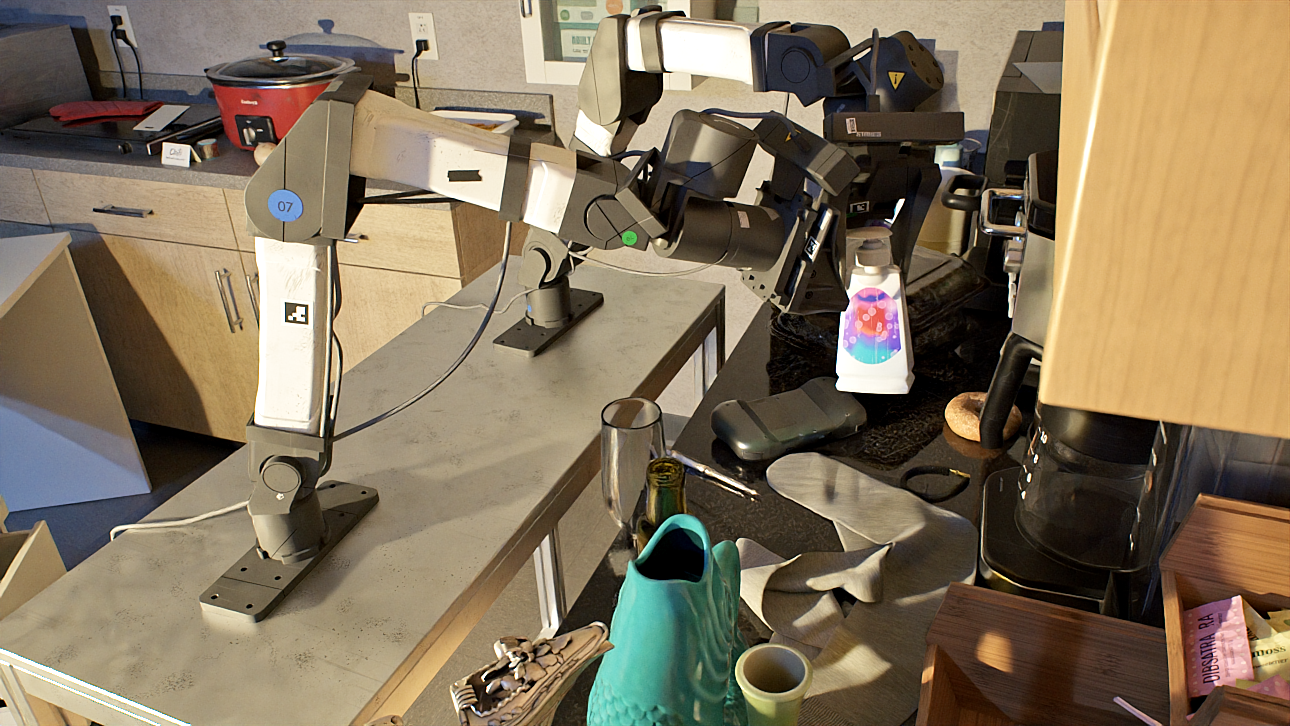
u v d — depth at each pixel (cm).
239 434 269.9
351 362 240.8
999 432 100.5
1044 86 150.4
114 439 259.6
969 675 77.9
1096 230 21.2
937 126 87.6
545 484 104.7
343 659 83.5
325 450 87.1
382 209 214.9
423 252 216.4
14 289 207.9
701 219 80.5
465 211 213.8
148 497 267.5
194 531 100.0
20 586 178.0
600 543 242.4
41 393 249.8
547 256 129.0
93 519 259.7
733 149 77.4
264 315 82.1
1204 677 59.5
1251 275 20.5
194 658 84.3
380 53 254.6
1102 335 22.2
